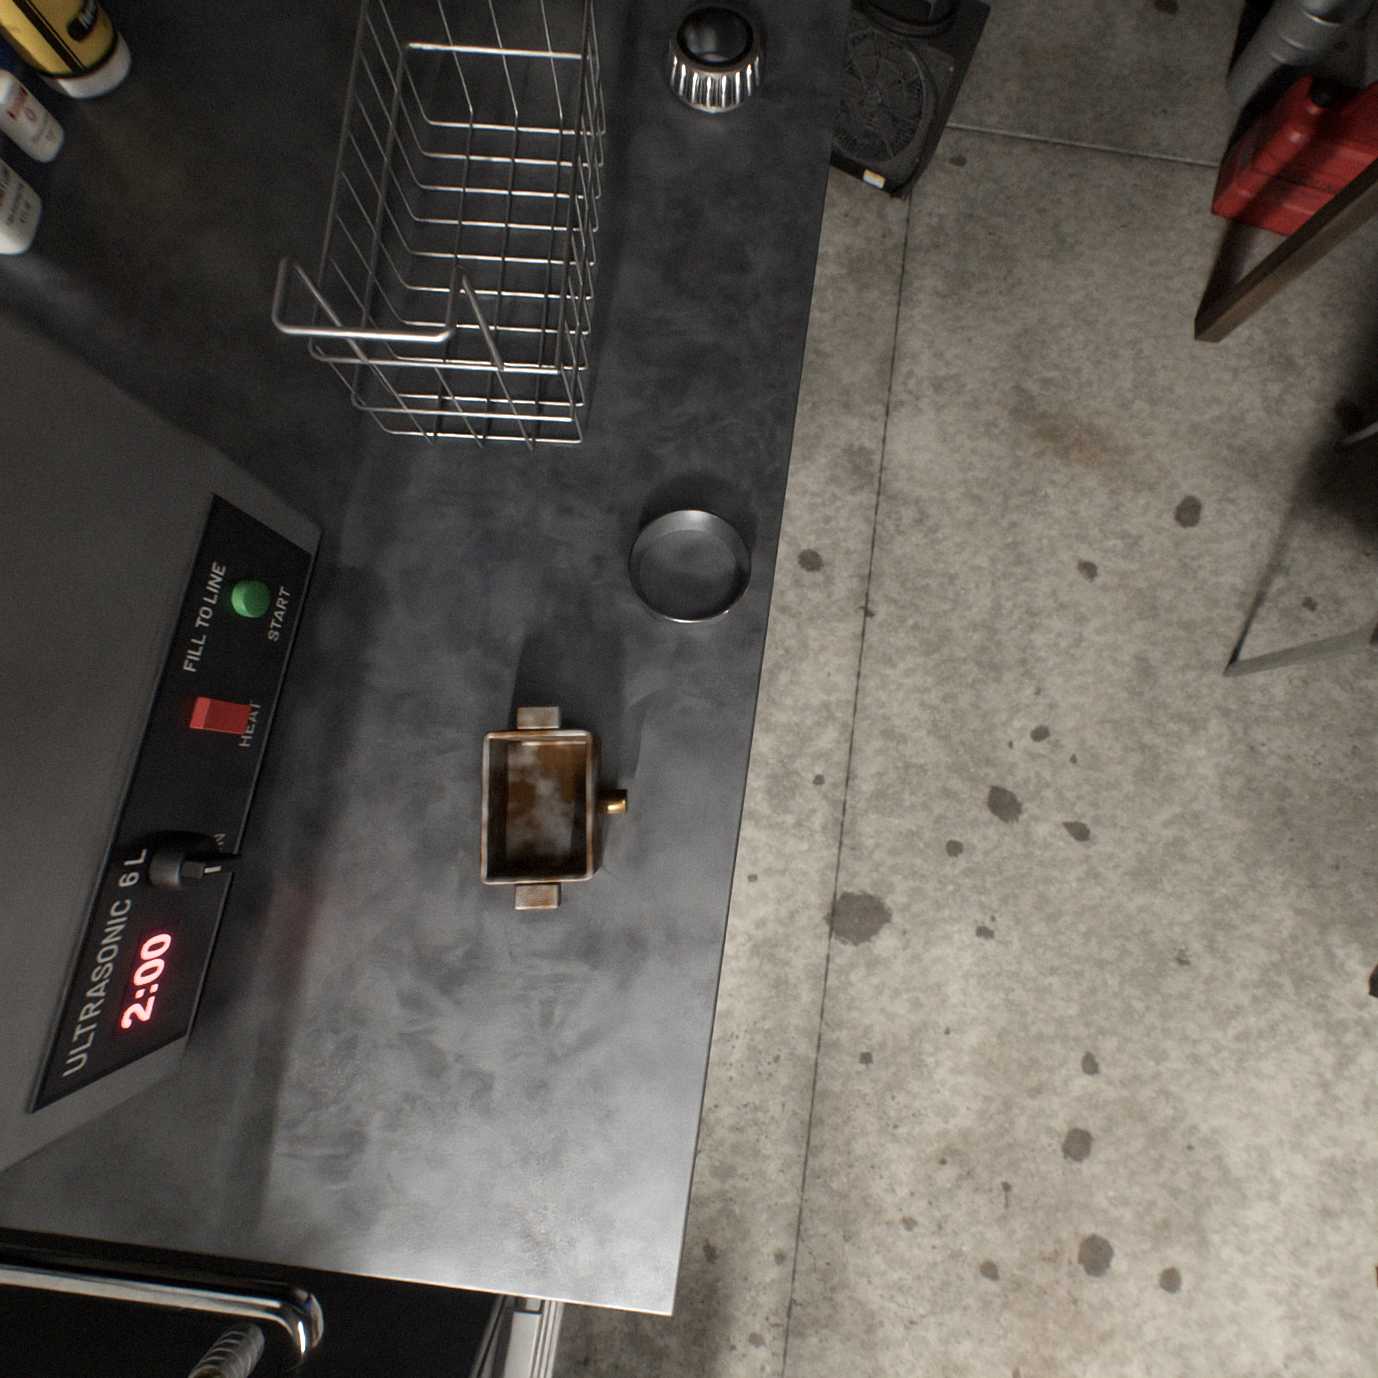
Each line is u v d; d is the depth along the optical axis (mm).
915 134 1416
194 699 295
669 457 409
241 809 339
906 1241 1146
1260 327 1479
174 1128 337
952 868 1256
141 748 271
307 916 357
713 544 400
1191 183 1539
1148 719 1318
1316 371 1465
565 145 445
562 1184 339
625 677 385
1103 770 1297
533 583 392
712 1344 1110
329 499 397
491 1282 331
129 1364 380
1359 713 1335
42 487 218
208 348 411
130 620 259
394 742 374
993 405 1424
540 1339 549
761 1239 1139
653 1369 1101
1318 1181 1184
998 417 1420
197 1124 338
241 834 347
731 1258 1132
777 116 454
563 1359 1099
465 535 396
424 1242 333
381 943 356
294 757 371
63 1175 332
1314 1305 1150
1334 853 1285
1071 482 1400
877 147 1476
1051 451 1410
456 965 355
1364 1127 1202
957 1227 1152
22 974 236
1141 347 1461
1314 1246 1166
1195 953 1244
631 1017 354
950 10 1225
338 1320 428
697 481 407
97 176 429
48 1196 330
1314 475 1422
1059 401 1431
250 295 418
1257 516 1401
